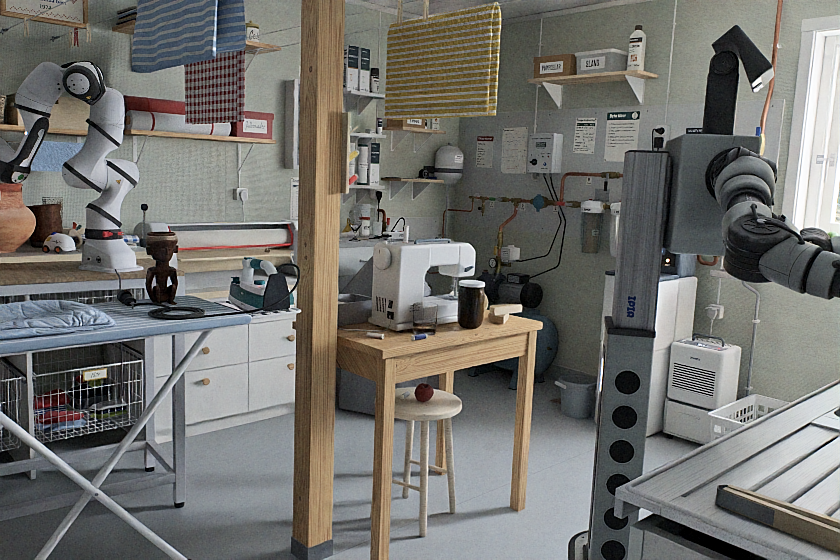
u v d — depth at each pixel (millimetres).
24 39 3139
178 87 3634
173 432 2620
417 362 2267
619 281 1717
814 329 3414
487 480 3007
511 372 4703
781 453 1009
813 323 3415
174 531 2482
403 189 4759
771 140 3486
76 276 2333
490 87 2293
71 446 3184
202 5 1664
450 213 5092
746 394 3634
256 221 3671
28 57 3158
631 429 1742
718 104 1665
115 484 2518
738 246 1183
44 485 2792
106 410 3166
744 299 3648
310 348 2211
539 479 3039
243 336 3417
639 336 1708
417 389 2568
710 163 1565
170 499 2718
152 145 3583
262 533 2493
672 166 1673
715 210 1577
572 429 3669
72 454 2761
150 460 2944
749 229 1180
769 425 1112
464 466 3143
